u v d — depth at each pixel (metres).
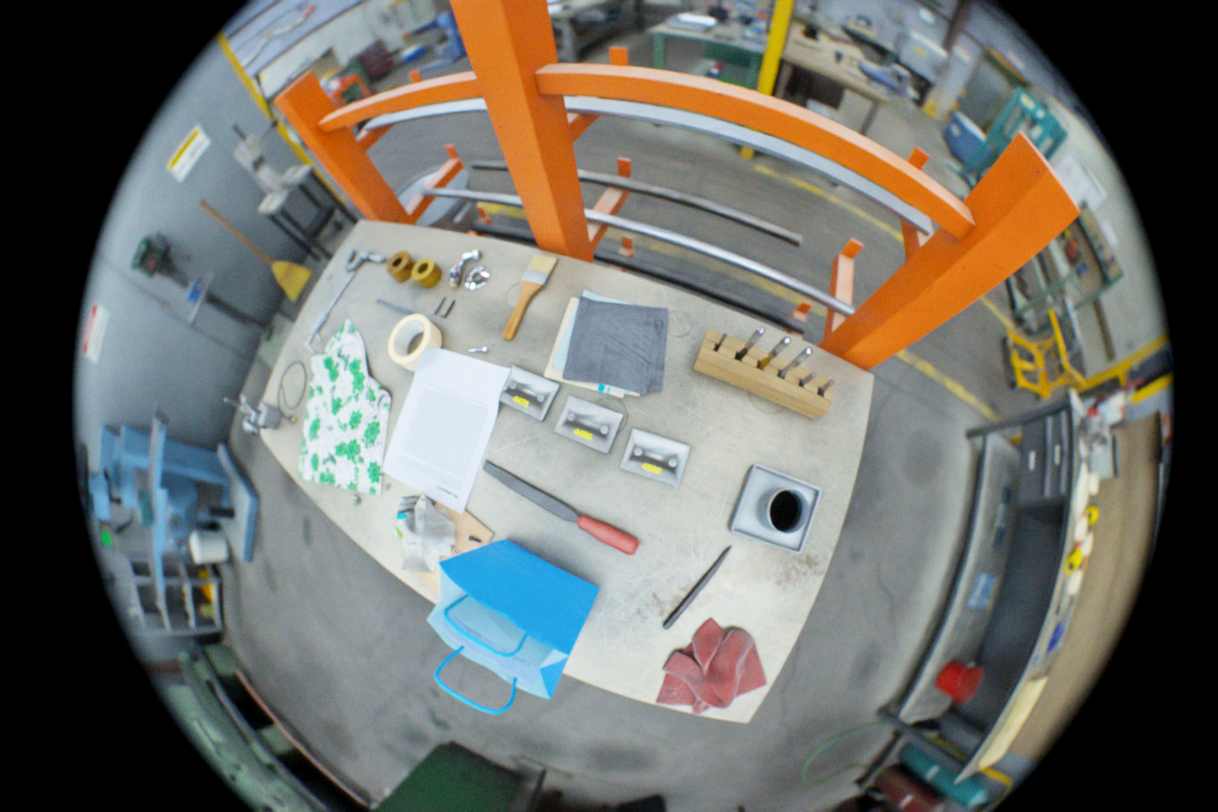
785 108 0.263
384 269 0.697
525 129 0.385
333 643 1.199
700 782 0.979
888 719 0.870
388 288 0.679
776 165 1.917
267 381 1.664
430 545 0.513
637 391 0.576
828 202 1.821
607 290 0.642
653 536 0.527
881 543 1.285
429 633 1.256
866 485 1.366
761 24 1.332
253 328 1.498
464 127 2.227
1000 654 0.660
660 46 1.345
